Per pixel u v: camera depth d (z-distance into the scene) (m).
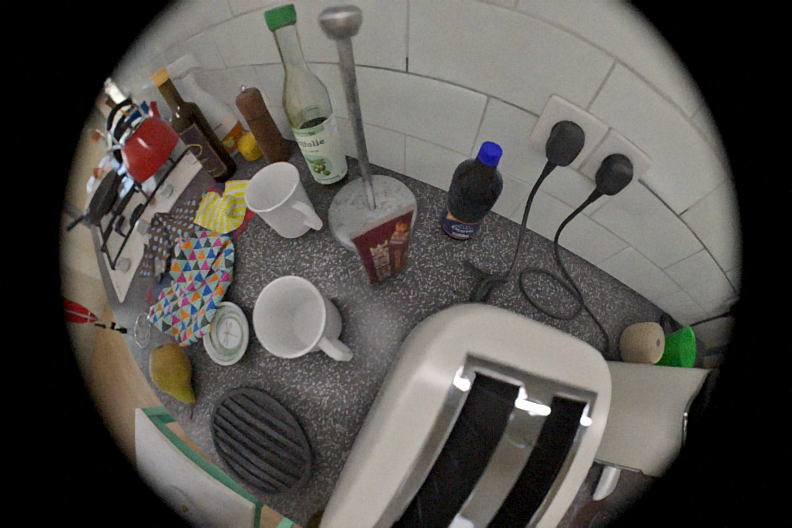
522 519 0.072
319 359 0.280
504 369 0.107
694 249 0.157
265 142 0.345
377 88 0.251
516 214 0.345
